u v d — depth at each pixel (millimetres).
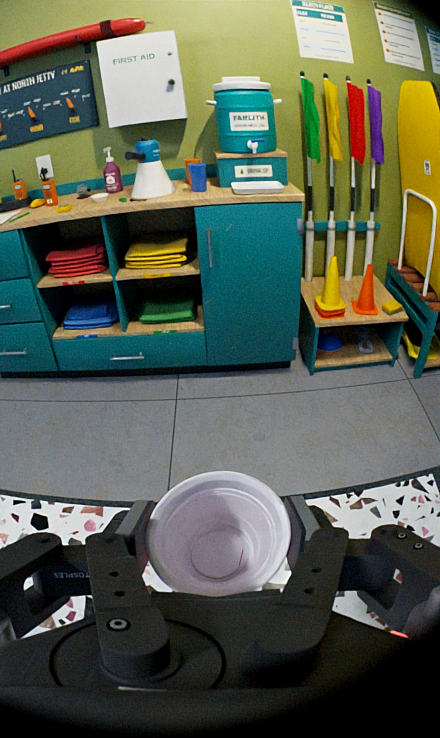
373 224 1759
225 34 1409
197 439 1592
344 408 1589
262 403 1718
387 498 406
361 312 1652
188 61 1513
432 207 1315
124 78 1464
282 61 1449
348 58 1363
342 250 1946
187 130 1711
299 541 101
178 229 1971
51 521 464
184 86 1588
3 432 1746
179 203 1459
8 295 1756
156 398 1852
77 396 1932
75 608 346
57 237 1998
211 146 1743
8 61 1432
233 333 1750
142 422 1723
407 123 1321
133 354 1865
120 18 1398
